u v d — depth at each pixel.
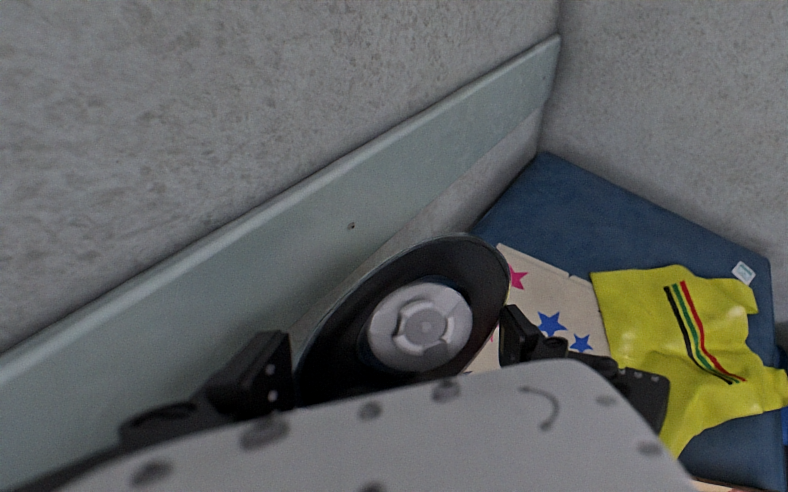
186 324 0.203
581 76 0.627
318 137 0.246
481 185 0.565
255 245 0.222
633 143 0.701
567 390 0.086
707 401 0.452
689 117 0.635
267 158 0.219
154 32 0.150
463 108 0.386
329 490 0.051
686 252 0.693
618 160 0.739
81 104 0.139
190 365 0.216
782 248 0.812
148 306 0.181
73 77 0.135
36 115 0.130
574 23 0.566
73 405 0.169
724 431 0.488
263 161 0.217
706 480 0.382
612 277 0.559
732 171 0.695
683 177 0.733
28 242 0.142
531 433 0.067
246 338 0.247
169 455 0.058
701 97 0.604
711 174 0.711
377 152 0.290
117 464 0.056
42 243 0.146
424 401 0.076
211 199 0.199
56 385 0.160
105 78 0.142
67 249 0.153
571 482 0.056
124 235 0.170
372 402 0.071
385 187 0.319
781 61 0.537
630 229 0.670
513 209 0.584
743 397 0.474
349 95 0.255
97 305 0.166
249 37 0.182
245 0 0.174
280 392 0.108
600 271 0.575
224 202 0.206
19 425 0.154
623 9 0.535
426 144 0.350
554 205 0.627
